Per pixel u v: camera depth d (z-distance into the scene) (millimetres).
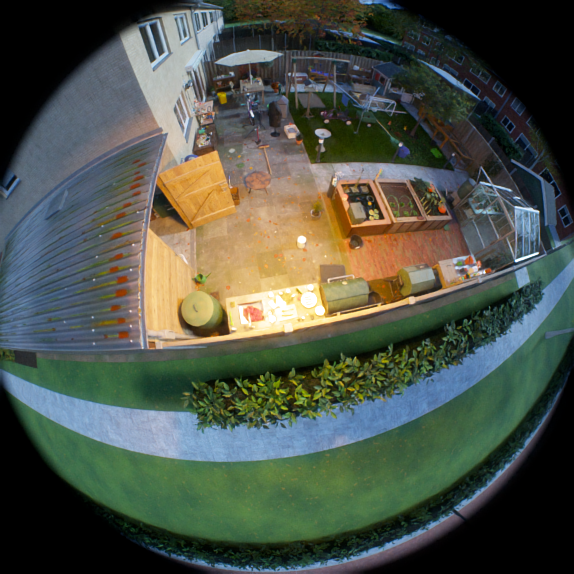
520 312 3189
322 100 6717
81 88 1164
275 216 5059
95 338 2076
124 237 2415
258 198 5207
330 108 6472
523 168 3618
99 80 1281
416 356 3022
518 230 4162
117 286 2229
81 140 2202
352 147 5763
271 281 4632
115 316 2137
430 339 3182
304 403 2853
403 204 4604
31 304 2104
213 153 3148
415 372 2924
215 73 6206
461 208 4972
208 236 4924
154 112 2621
